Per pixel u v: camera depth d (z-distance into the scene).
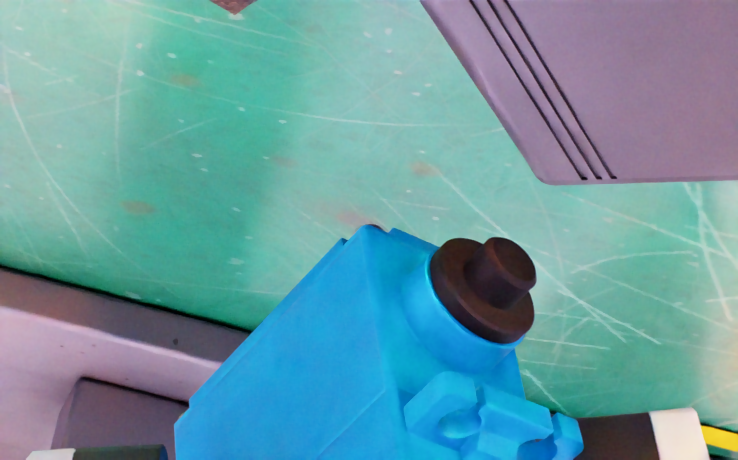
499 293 0.202
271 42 0.356
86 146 0.411
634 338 0.458
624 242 0.410
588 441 0.202
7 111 0.402
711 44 0.257
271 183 0.413
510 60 0.271
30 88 0.391
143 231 0.449
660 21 0.254
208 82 0.375
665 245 0.408
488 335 0.202
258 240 0.442
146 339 0.486
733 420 0.497
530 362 0.484
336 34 0.349
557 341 0.468
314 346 0.212
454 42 0.268
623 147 0.288
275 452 0.211
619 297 0.437
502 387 0.208
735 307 0.431
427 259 0.206
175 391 0.512
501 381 0.209
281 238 0.439
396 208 0.413
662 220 0.397
